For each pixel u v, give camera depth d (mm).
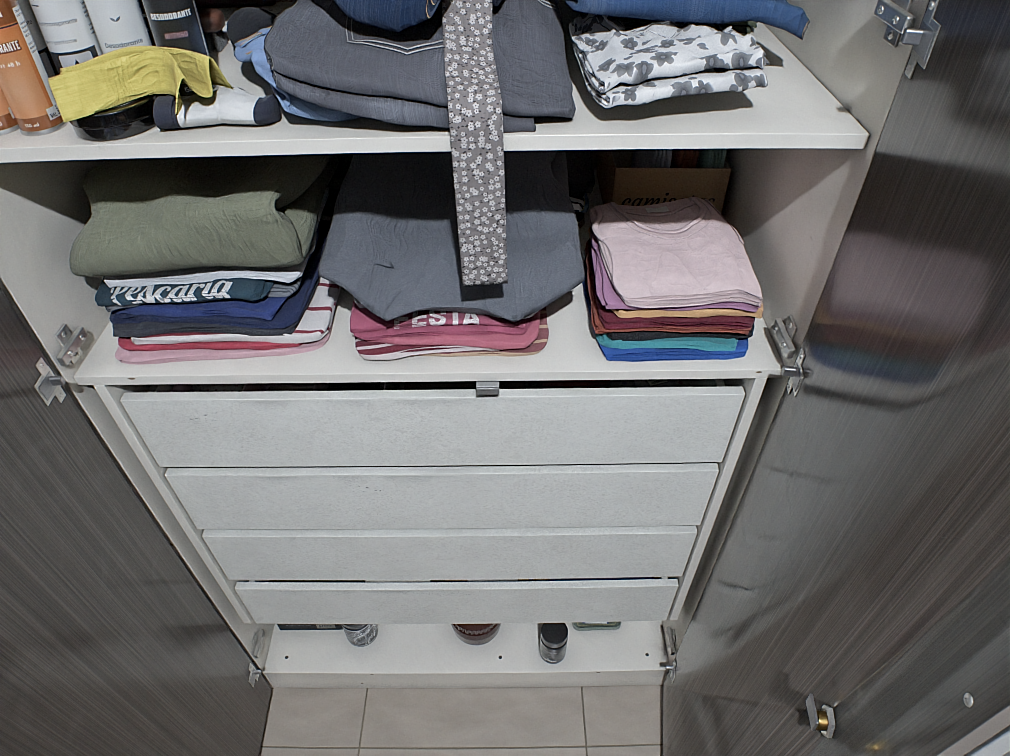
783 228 808
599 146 609
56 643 733
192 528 1043
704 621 1100
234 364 818
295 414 866
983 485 375
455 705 1457
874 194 574
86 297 831
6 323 677
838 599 566
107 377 804
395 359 823
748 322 794
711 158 966
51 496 741
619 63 588
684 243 825
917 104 501
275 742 1397
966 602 378
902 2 535
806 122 618
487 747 1394
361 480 966
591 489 987
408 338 810
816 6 698
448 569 1145
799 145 608
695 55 584
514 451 923
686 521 1050
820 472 644
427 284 784
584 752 1385
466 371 807
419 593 1205
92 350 838
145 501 968
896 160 533
